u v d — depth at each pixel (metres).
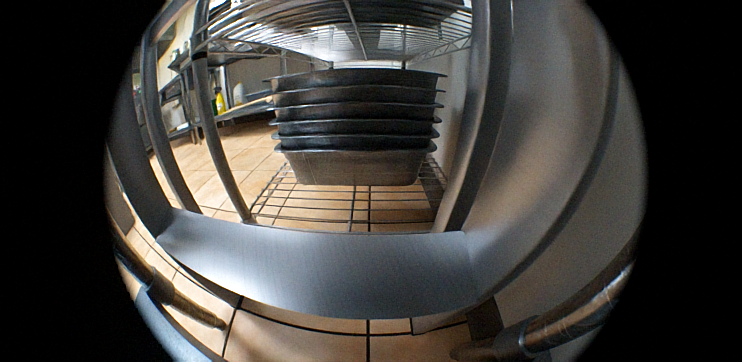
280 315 0.232
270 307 0.242
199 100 0.132
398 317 0.084
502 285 0.076
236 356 0.115
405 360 0.176
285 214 0.489
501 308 0.164
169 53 0.788
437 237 0.121
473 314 0.224
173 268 0.204
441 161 0.483
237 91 1.257
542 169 0.051
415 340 0.210
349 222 0.280
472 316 0.225
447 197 0.152
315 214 0.500
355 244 0.117
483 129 0.101
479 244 0.099
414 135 0.272
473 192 0.131
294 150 0.280
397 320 0.250
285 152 0.278
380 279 0.101
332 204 0.543
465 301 0.087
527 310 0.113
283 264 0.103
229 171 0.211
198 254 0.090
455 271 0.103
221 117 1.038
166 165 0.110
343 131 0.279
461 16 0.247
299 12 0.160
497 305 0.176
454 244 0.117
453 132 0.396
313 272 0.102
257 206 0.507
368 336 0.223
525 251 0.056
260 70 1.446
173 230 0.096
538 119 0.051
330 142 0.287
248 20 0.093
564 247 0.093
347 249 0.115
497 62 0.074
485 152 0.110
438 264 0.107
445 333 0.215
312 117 0.262
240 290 0.082
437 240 0.120
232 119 1.659
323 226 0.461
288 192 0.586
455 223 0.151
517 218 0.066
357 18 0.213
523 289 0.136
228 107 1.627
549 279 0.100
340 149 0.282
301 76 0.222
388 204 0.551
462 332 0.209
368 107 0.256
